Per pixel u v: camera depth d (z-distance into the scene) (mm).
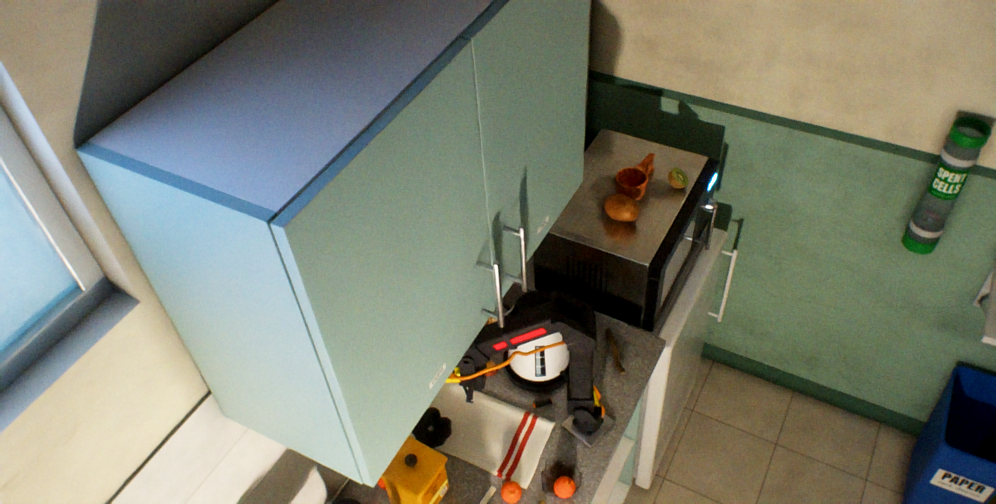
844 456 2815
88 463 1129
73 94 926
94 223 1010
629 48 2337
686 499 2728
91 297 1105
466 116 1134
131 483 1210
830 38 2039
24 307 1036
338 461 1243
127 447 1188
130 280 1090
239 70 1043
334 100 990
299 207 861
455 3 1139
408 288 1142
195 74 1040
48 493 1081
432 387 1339
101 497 1173
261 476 1523
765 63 2168
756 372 3035
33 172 968
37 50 871
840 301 2605
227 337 1114
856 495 2715
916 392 2717
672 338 2162
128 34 966
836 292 2588
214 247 942
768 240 2574
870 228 2363
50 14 871
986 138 1939
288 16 1132
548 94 1388
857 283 2523
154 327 1158
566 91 1462
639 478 2680
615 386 1988
